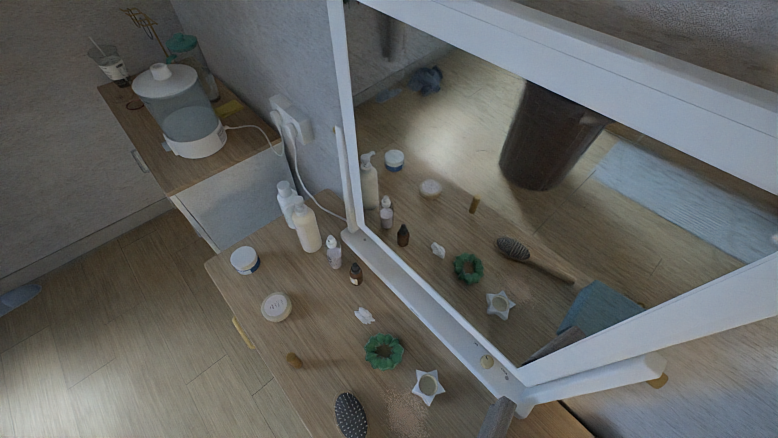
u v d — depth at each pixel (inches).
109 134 56.75
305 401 25.96
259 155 43.45
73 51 47.11
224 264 33.47
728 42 9.06
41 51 44.89
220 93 50.18
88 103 52.04
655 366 13.53
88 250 66.62
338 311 30.60
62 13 44.05
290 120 35.30
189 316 58.86
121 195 64.75
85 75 49.67
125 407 49.91
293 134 35.66
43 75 46.50
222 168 40.48
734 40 8.96
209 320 58.48
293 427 48.72
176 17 53.05
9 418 48.75
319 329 29.53
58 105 49.66
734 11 8.68
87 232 64.63
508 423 21.97
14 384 51.57
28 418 48.80
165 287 62.26
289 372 27.25
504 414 22.25
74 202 59.61
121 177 62.62
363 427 24.41
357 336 29.20
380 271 32.01
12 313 58.60
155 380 52.30
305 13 24.25
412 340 29.07
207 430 48.29
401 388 26.67
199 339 56.39
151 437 47.63
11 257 58.04
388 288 32.15
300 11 24.61
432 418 25.40
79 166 56.61
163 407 50.00
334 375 27.18
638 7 10.07
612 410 22.47
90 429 48.09
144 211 69.87
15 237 56.55
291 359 25.21
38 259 61.40
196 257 66.46
